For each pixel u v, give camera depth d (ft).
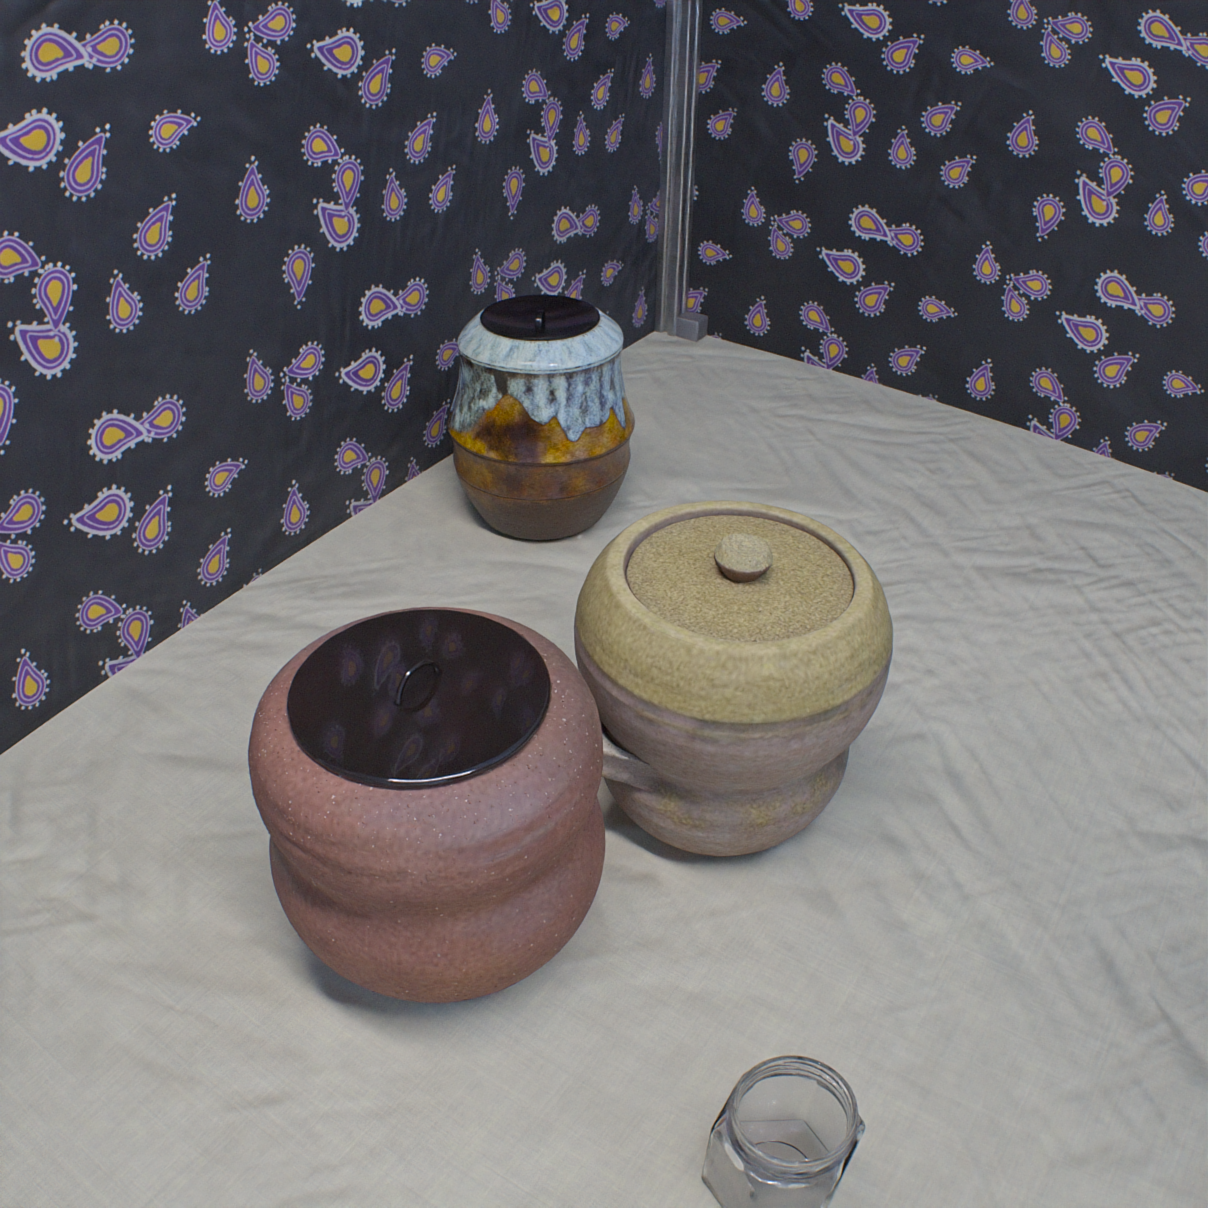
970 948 2.080
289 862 1.792
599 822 1.952
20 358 2.140
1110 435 3.663
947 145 3.464
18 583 2.340
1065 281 3.479
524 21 3.071
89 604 2.546
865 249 3.842
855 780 2.452
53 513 2.363
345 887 1.648
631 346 4.312
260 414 2.820
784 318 4.179
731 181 3.994
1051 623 2.926
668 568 2.067
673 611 1.967
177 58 2.160
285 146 2.536
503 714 1.724
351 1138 1.747
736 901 2.180
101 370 2.339
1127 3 2.848
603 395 2.936
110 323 2.311
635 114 3.751
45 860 2.196
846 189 3.759
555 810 1.680
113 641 2.652
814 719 1.904
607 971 2.043
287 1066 1.852
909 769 2.480
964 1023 1.942
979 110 3.334
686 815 2.102
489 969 1.769
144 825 2.294
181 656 2.755
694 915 2.152
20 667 2.420
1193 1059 1.841
